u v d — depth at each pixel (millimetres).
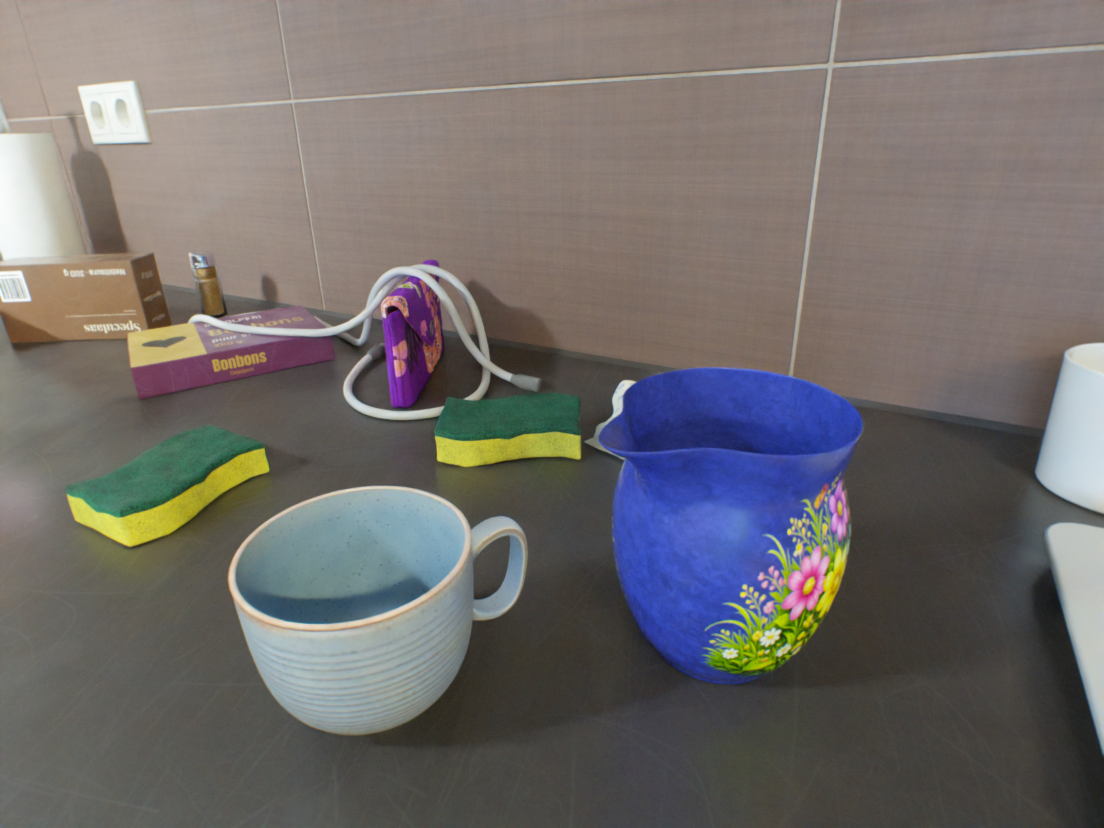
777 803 239
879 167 492
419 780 251
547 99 612
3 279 775
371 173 756
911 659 299
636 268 625
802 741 262
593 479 458
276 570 284
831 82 490
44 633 332
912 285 508
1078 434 399
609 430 246
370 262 806
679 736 266
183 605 349
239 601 235
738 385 312
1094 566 327
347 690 234
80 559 389
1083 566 328
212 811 242
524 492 445
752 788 244
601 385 617
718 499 241
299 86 768
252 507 437
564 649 312
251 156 854
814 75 494
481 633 323
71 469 495
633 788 246
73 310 791
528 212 665
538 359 689
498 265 707
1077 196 439
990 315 488
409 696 246
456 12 630
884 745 259
